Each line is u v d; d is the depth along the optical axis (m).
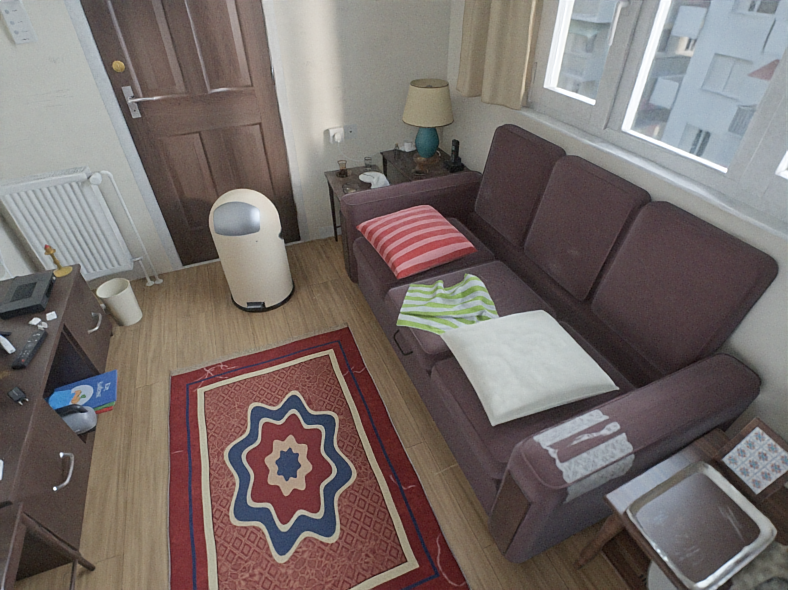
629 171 1.515
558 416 1.261
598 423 1.046
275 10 1.981
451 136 2.660
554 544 1.261
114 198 2.204
